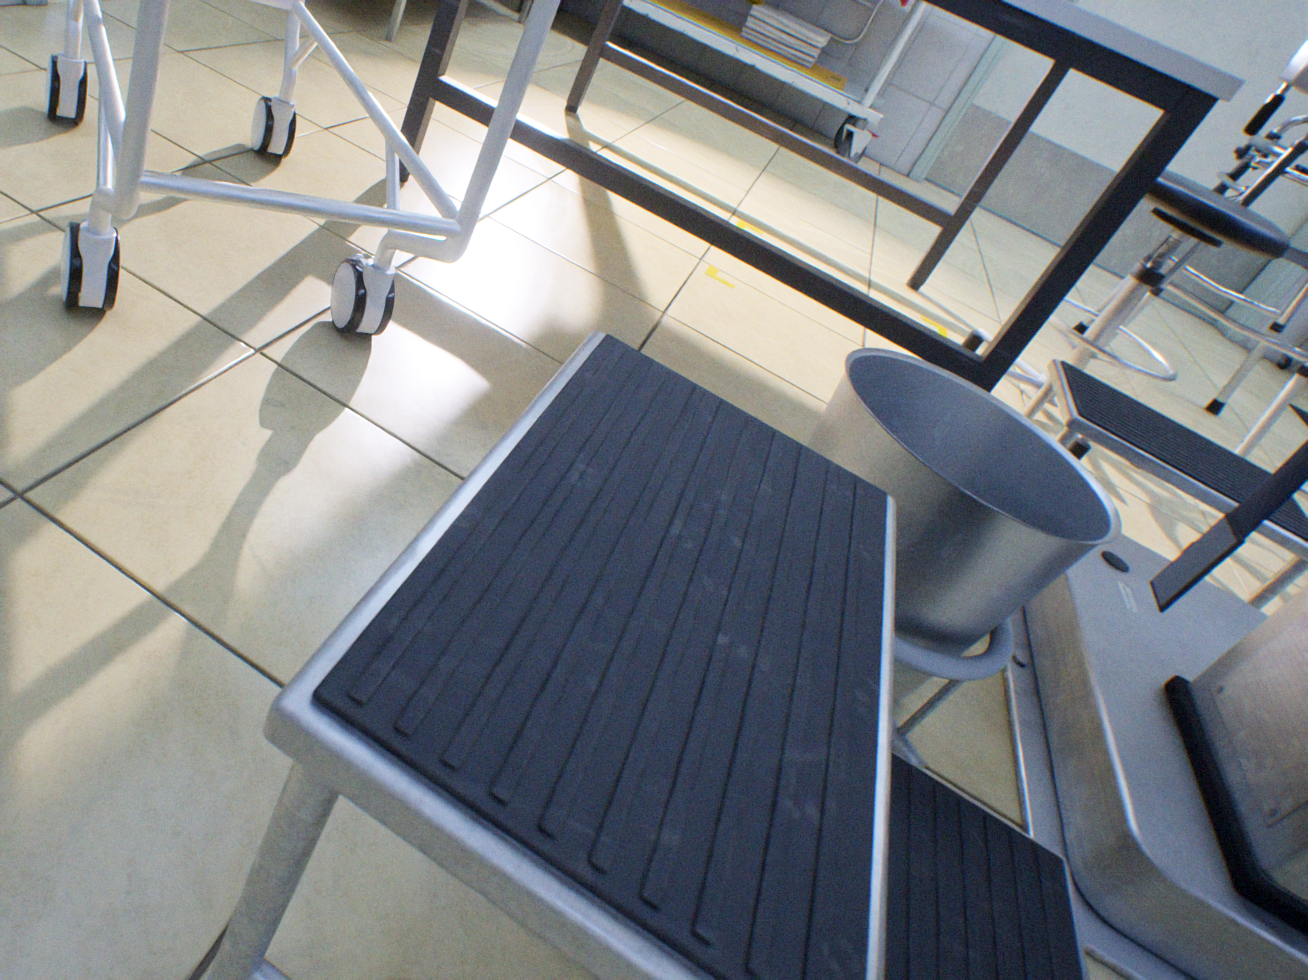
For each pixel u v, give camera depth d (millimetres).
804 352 1897
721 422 642
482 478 507
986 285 2930
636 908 325
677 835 354
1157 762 988
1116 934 897
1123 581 1315
